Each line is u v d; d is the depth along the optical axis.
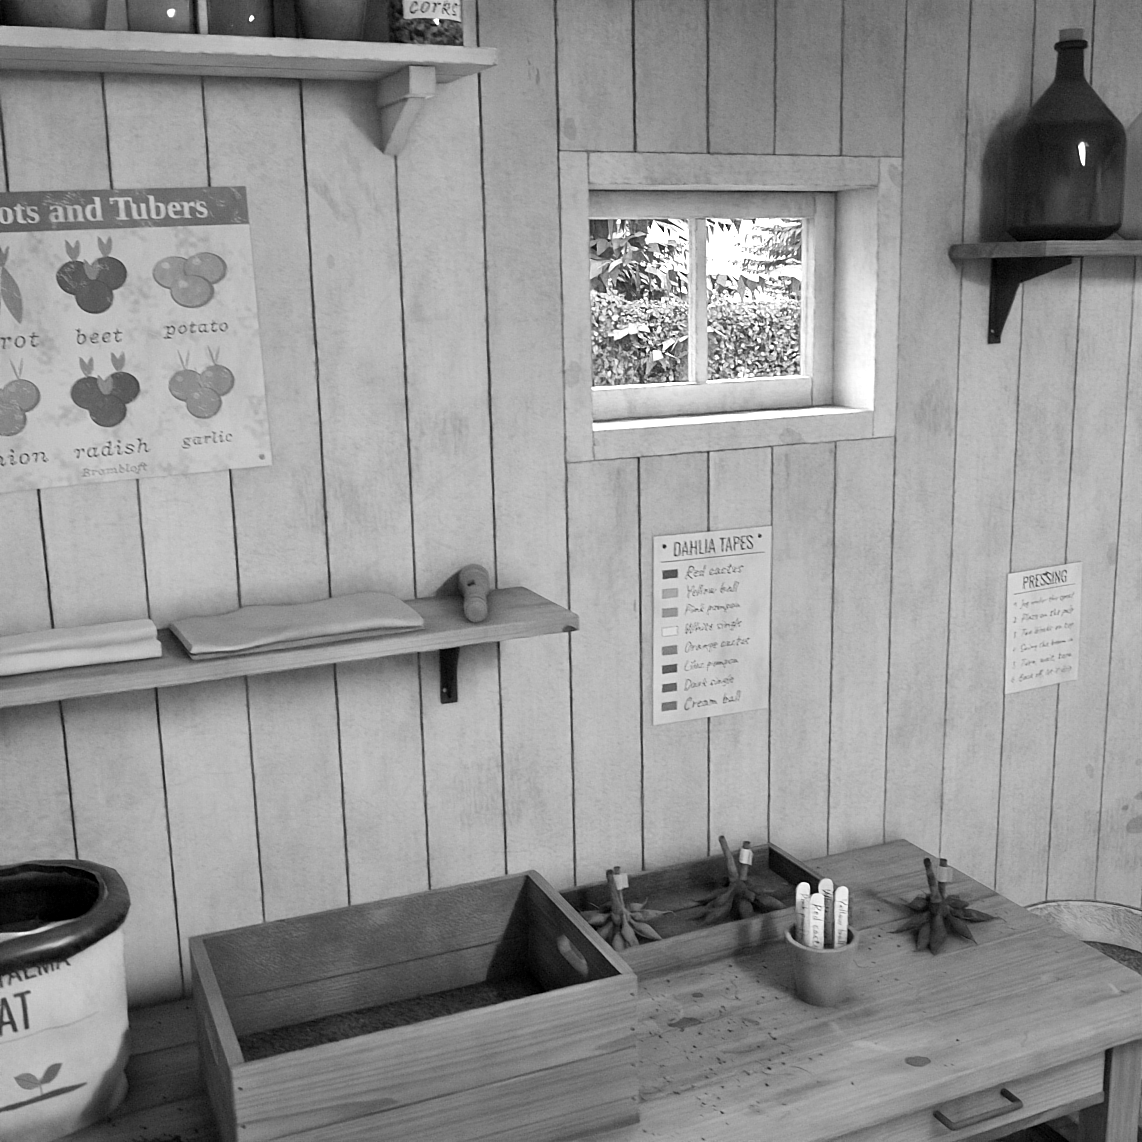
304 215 1.784
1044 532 2.405
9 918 1.729
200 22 1.688
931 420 2.259
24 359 1.676
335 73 1.712
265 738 1.893
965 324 2.251
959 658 2.378
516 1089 1.524
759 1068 1.708
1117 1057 1.854
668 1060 1.726
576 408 1.993
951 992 1.872
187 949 1.903
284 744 1.906
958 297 2.235
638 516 2.075
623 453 2.037
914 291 2.198
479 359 1.919
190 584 1.812
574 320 1.966
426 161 1.836
